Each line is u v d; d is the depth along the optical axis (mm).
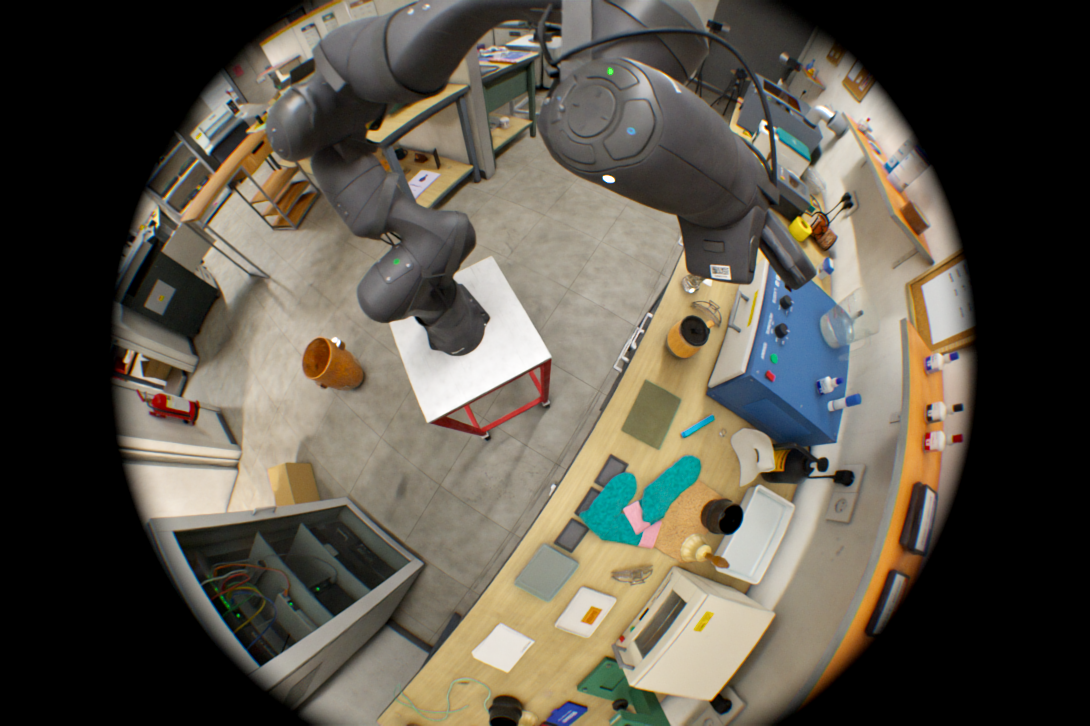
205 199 1034
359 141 313
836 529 405
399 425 1575
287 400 1601
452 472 1505
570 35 124
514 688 473
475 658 504
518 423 1585
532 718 420
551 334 1728
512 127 2083
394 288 451
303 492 1291
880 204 553
